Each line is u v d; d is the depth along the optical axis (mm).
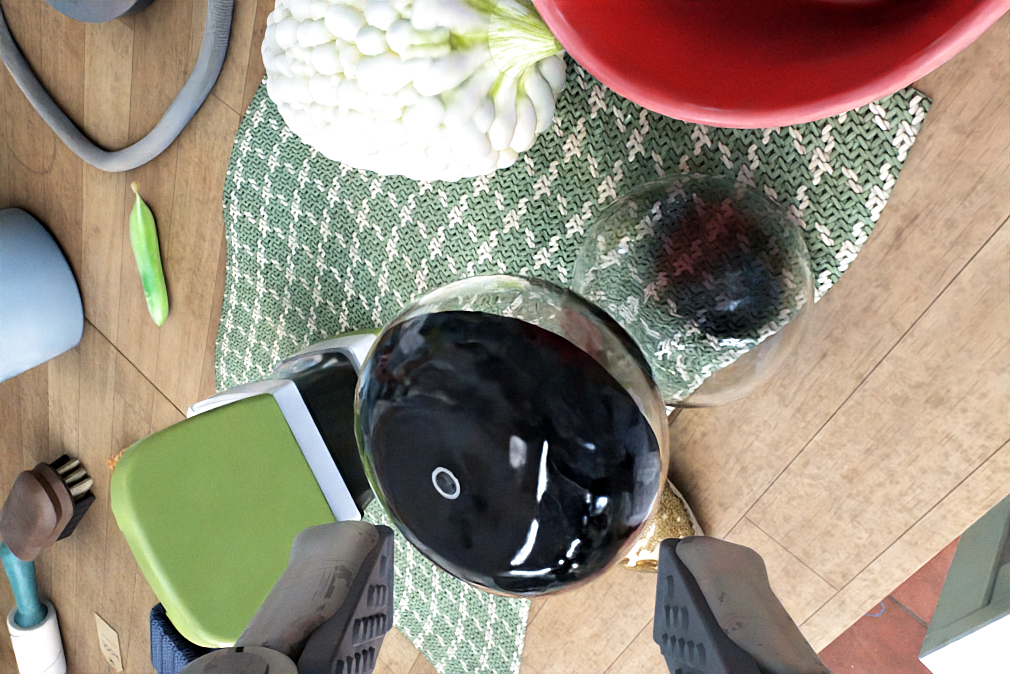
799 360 281
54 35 476
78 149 487
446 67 233
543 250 326
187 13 400
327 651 87
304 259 417
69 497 674
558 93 297
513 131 256
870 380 270
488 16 237
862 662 1385
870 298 260
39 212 569
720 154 270
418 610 474
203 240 465
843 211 252
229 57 394
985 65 219
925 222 242
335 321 421
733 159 267
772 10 221
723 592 100
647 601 366
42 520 672
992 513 480
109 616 797
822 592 311
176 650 638
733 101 169
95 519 723
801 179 256
